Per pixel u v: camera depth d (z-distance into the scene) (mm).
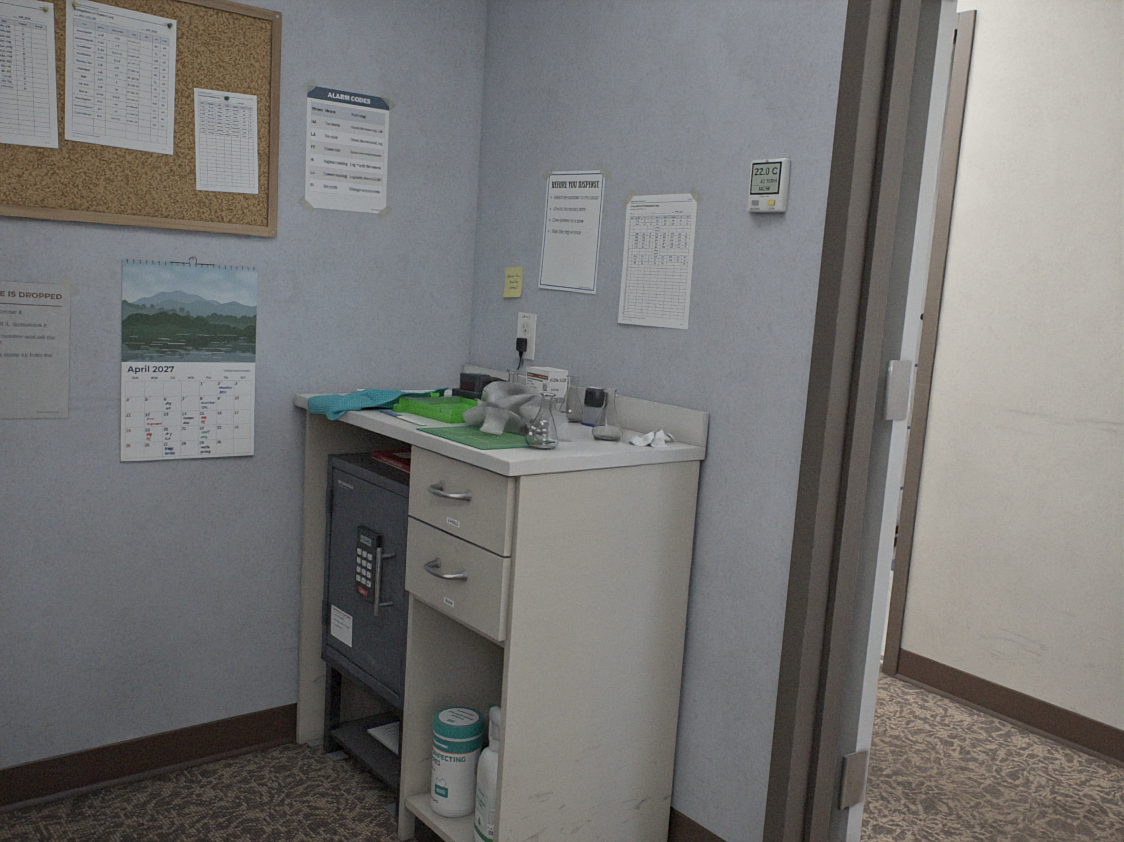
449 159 2668
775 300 1961
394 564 2263
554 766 1985
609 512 1971
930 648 3266
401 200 2601
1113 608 2823
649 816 2179
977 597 3134
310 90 2410
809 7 1873
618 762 2094
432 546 2036
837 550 1932
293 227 2438
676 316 2169
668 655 2138
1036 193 2943
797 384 1928
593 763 2050
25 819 2213
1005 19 2996
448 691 2234
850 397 1896
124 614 2335
